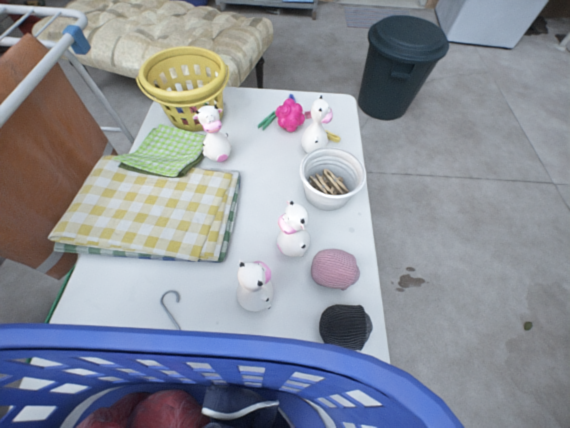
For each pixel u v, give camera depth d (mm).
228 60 1335
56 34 1457
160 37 1407
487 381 1053
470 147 1711
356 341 382
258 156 613
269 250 497
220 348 196
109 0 1587
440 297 1215
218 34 1463
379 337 428
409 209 1452
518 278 1275
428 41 1408
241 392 336
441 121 1828
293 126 625
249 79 1984
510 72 2165
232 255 489
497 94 2008
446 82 2061
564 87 2088
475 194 1521
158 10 1553
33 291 1159
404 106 1715
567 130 1831
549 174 1620
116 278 460
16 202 477
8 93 451
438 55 1420
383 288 1225
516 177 1598
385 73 1524
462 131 1785
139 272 466
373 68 1565
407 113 1857
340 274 422
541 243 1376
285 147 631
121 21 1470
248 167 595
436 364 1077
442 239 1366
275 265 482
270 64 2092
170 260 476
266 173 589
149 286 455
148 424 318
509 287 1251
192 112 628
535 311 1199
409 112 1863
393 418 218
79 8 1522
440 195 1508
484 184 1561
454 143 1724
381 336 429
